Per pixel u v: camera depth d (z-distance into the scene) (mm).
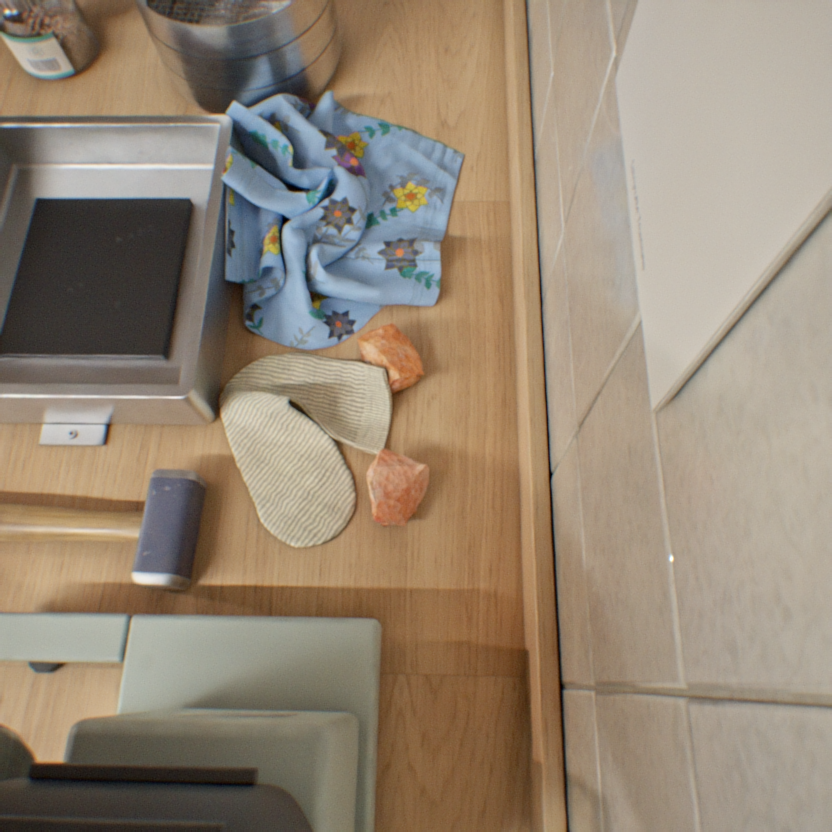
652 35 270
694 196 223
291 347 661
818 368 160
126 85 787
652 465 284
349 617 570
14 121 680
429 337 661
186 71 705
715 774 217
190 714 411
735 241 192
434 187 721
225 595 579
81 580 586
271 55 684
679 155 238
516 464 613
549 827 451
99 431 630
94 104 778
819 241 160
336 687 504
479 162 735
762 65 177
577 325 442
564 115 496
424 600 573
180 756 354
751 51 183
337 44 757
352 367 640
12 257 692
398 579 580
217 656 514
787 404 174
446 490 606
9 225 706
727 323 199
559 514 501
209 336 612
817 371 160
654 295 264
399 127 752
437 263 673
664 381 251
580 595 424
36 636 522
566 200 485
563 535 484
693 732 235
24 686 557
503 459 615
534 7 665
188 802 265
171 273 669
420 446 622
